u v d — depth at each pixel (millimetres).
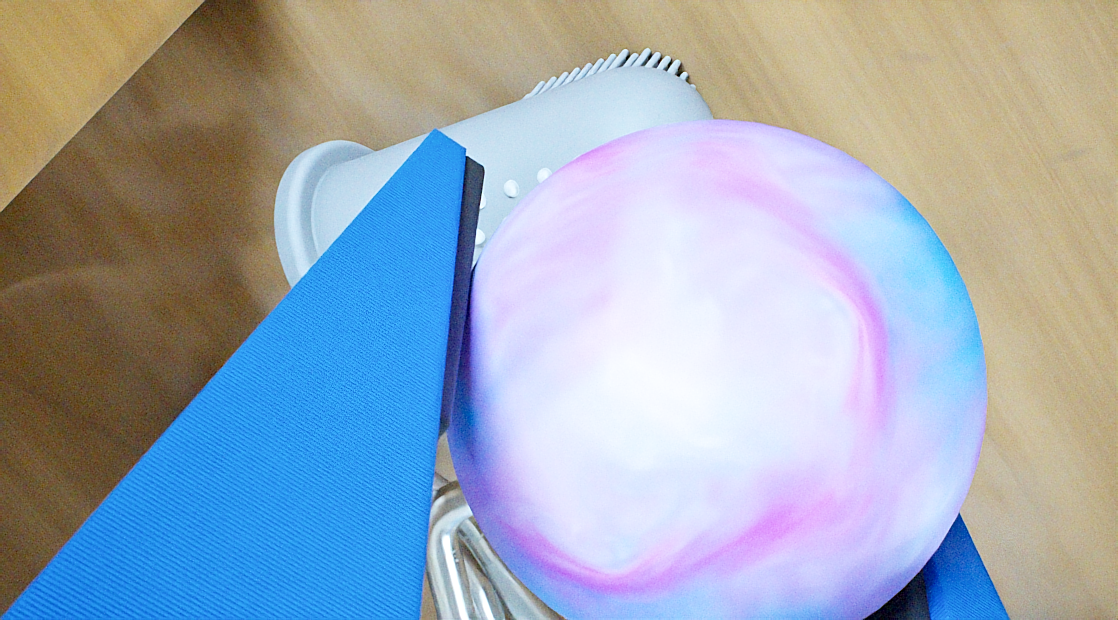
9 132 239
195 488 111
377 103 289
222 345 324
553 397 141
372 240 142
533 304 143
